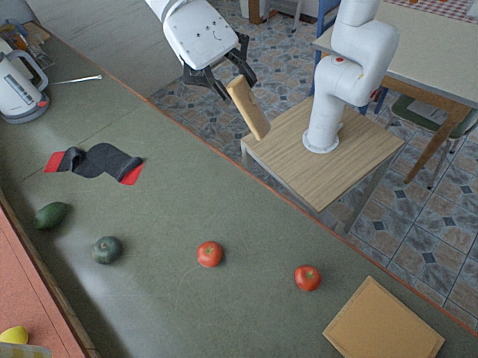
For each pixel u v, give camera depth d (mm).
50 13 1723
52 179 928
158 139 1002
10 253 645
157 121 1061
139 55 2310
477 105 1201
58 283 716
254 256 719
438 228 1640
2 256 642
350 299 632
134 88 2438
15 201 885
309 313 630
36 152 1011
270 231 757
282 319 627
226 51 467
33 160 988
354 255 700
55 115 1131
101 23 1968
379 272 671
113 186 891
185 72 461
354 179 870
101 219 821
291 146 972
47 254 767
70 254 762
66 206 831
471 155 1932
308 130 949
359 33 626
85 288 703
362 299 627
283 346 597
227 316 640
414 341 572
